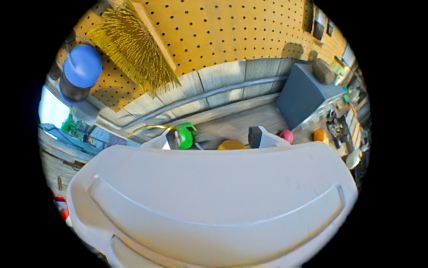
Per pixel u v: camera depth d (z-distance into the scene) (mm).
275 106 343
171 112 349
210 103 350
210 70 223
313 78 122
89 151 762
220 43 139
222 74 240
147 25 61
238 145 305
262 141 77
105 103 176
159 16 66
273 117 328
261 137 78
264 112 345
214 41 134
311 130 255
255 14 70
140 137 462
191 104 333
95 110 182
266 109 348
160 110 298
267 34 109
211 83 265
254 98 330
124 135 400
